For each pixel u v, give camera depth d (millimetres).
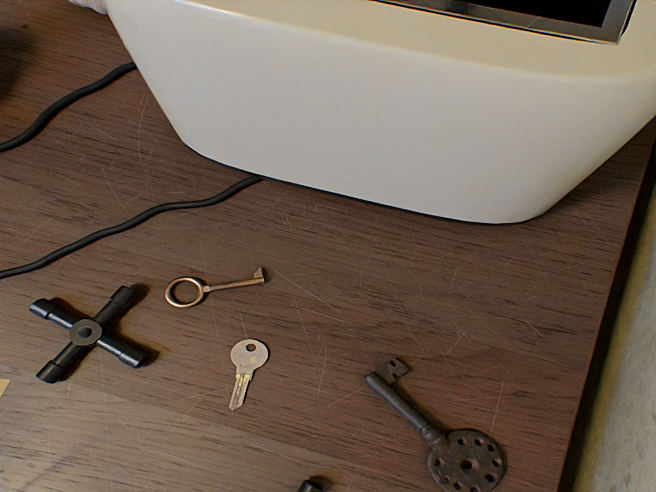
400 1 229
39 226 405
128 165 419
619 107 231
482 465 347
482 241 397
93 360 376
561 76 219
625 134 258
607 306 457
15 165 420
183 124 356
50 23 456
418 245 397
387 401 358
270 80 263
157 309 386
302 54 239
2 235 404
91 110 433
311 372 372
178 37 253
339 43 229
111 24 455
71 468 357
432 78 232
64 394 370
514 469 353
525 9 264
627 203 404
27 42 451
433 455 347
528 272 390
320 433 360
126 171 417
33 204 410
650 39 222
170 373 373
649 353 369
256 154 359
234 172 416
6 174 418
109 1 256
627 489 338
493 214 363
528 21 225
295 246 398
